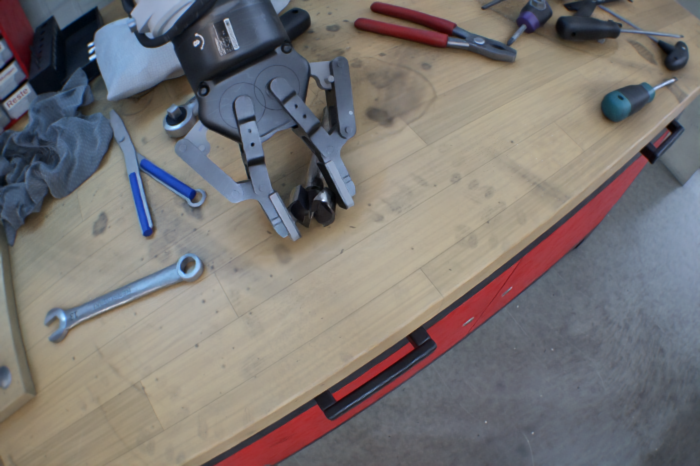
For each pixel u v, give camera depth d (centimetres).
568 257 123.7
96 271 30.2
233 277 30.2
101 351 27.1
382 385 36.5
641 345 110.2
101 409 25.0
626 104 35.5
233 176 34.3
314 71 28.2
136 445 24.1
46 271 30.0
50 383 25.4
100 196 33.6
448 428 101.7
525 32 44.3
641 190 136.1
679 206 133.6
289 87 26.4
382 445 99.7
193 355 27.5
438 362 109.8
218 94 25.3
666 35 44.6
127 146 35.4
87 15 46.7
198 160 25.7
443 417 103.1
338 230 32.0
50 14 53.4
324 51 41.6
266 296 29.6
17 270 29.9
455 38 41.1
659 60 44.5
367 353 28.5
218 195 33.4
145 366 26.9
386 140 36.0
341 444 99.7
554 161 35.4
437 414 103.5
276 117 27.3
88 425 24.3
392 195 33.5
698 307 115.1
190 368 27.0
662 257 123.8
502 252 31.4
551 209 33.1
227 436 25.0
